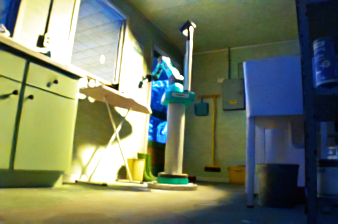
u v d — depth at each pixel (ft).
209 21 12.309
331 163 2.631
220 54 15.186
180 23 12.654
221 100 14.636
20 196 4.181
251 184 4.739
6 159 4.845
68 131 6.298
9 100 4.947
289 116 4.809
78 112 8.453
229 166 12.858
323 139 4.361
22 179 5.443
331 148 3.600
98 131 9.278
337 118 3.849
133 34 11.418
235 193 7.452
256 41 13.923
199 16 11.941
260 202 5.009
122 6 10.728
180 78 8.707
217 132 14.392
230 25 12.528
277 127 6.086
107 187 7.140
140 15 11.962
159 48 13.563
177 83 8.645
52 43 7.559
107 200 4.667
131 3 11.189
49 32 7.459
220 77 14.920
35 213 3.020
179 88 8.574
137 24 11.721
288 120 5.188
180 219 3.369
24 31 6.714
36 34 7.057
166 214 3.675
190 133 15.100
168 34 13.818
